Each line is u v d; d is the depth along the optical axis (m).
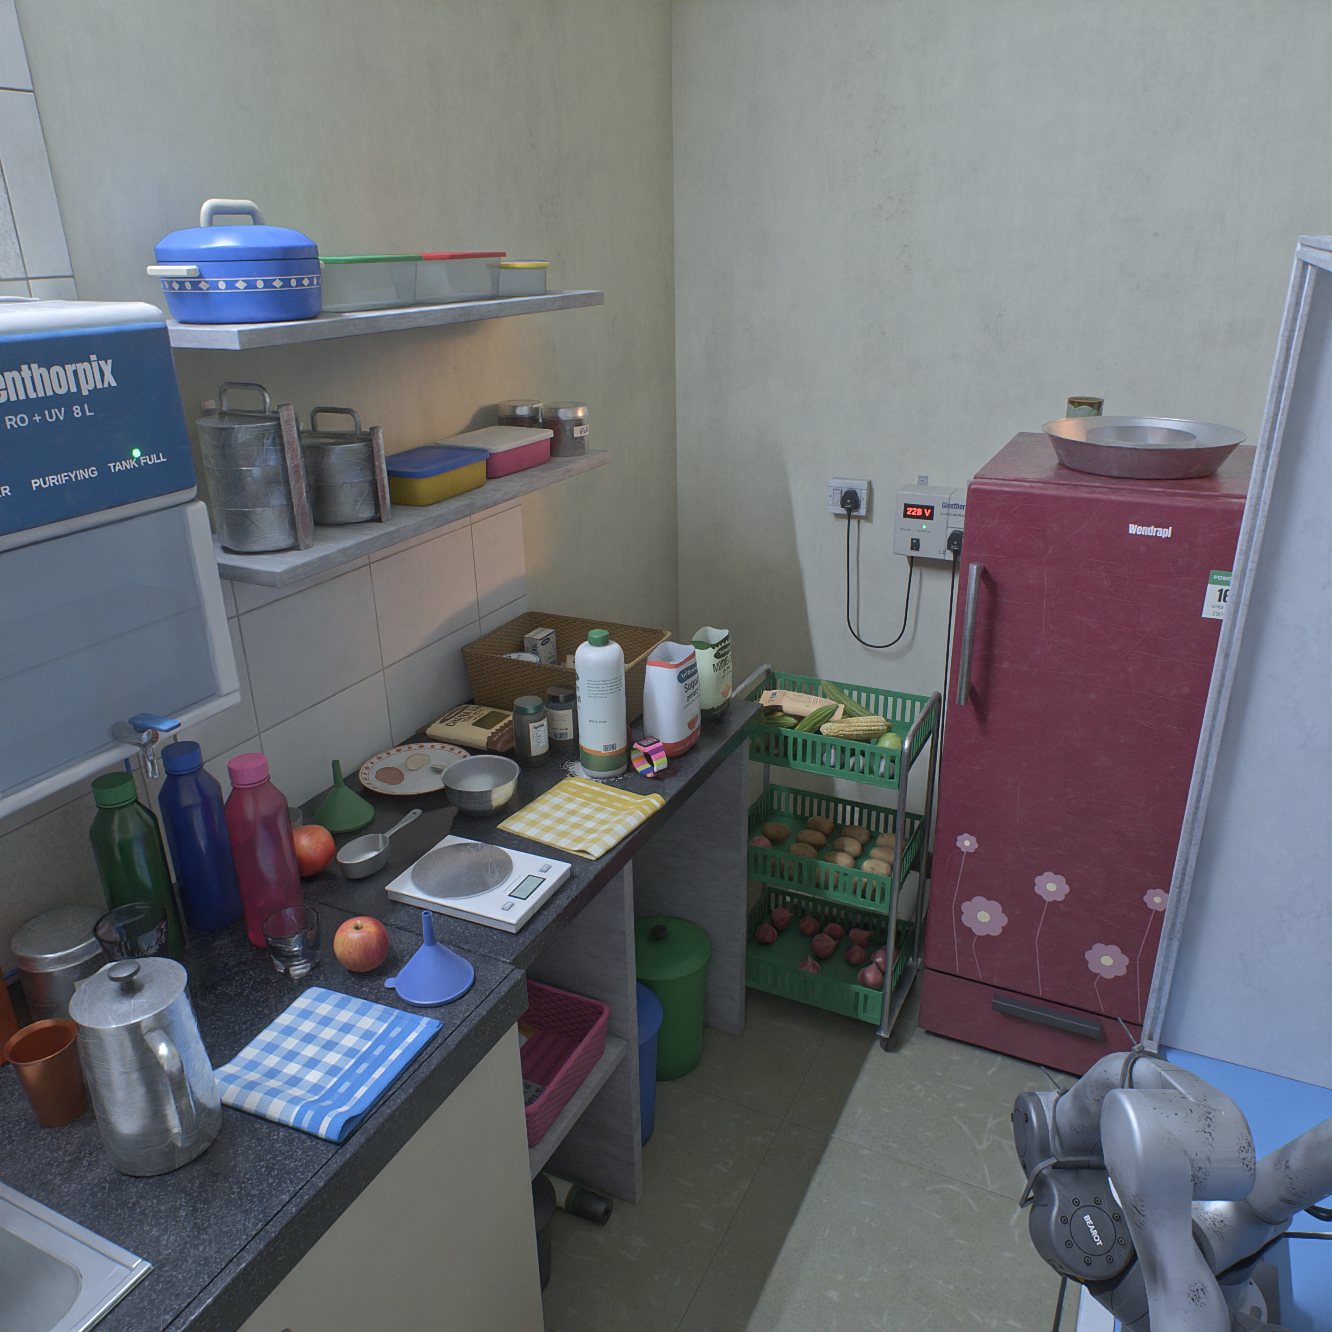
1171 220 2.234
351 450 1.555
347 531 1.570
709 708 2.079
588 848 1.646
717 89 2.542
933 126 2.368
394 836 1.714
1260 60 2.076
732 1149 2.177
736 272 2.678
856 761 2.178
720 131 2.574
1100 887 2.125
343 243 1.711
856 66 2.393
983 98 2.306
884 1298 1.869
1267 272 2.192
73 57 1.276
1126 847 2.072
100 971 1.109
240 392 1.574
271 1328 1.079
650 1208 2.049
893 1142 2.188
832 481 2.717
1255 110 2.107
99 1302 0.960
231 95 1.481
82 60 1.287
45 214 1.268
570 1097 1.767
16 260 1.246
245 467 1.408
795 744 2.249
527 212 2.140
